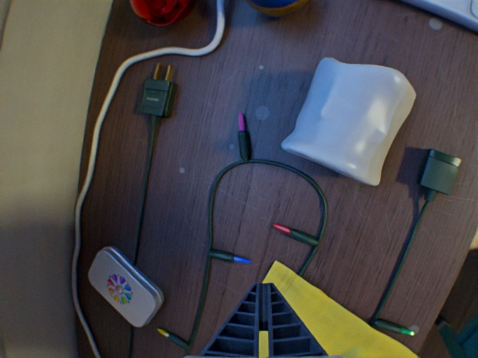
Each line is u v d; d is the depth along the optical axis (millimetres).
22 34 190
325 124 177
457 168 205
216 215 284
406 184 233
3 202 238
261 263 284
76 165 320
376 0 199
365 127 171
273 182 263
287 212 266
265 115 250
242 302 141
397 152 229
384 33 206
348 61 220
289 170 256
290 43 228
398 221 242
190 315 322
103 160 304
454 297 952
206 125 265
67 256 351
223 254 284
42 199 286
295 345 115
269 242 277
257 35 232
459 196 223
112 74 276
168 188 291
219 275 299
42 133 257
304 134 186
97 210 322
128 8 253
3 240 249
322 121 178
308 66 230
